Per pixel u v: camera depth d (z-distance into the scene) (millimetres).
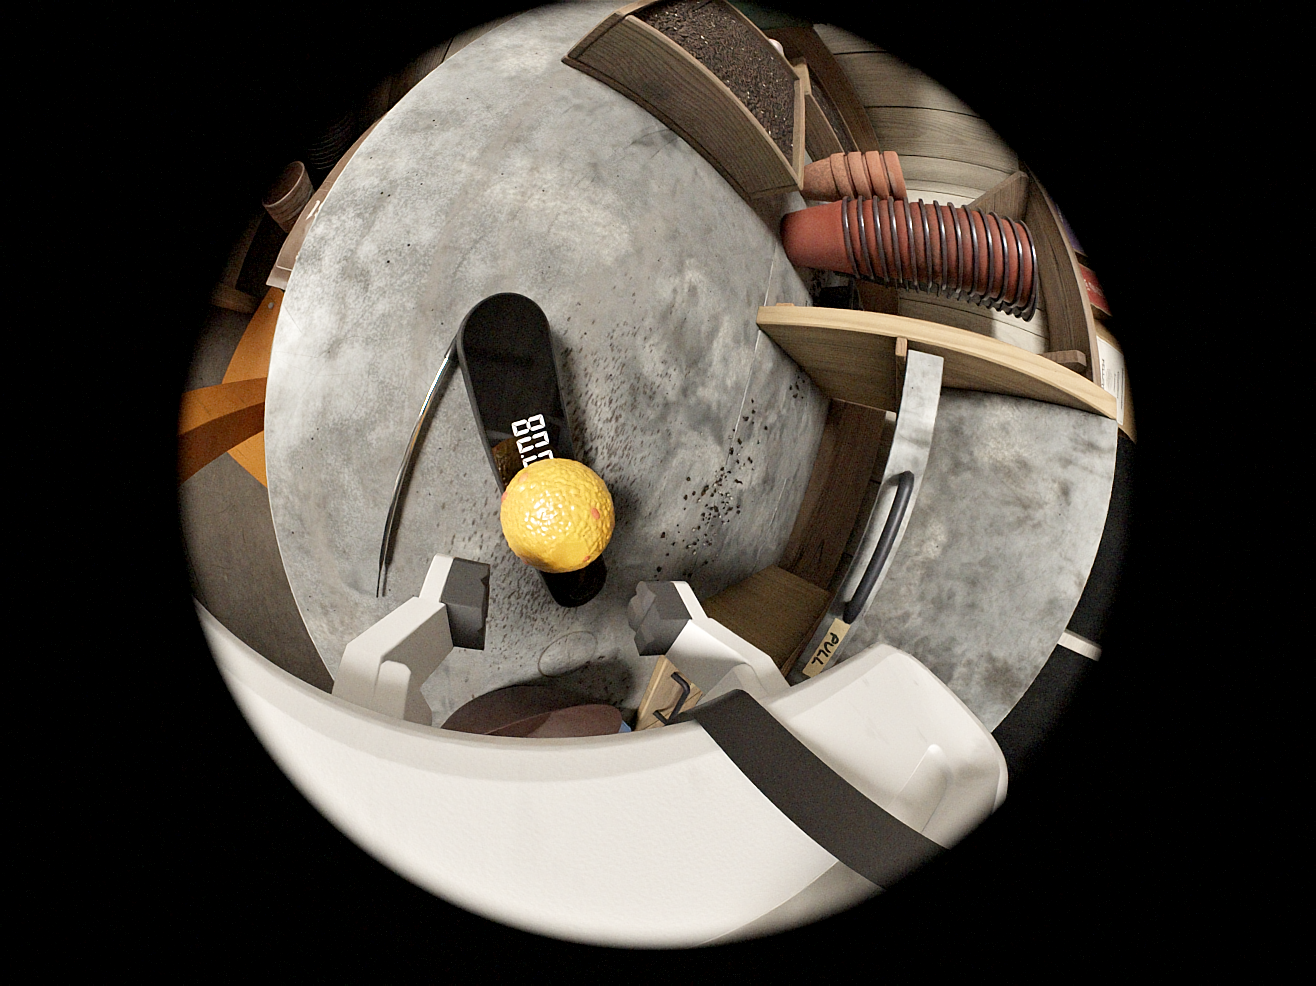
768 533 401
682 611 74
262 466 309
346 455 76
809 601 355
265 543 327
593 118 80
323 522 71
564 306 124
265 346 237
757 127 91
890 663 57
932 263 132
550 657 186
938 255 121
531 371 108
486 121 52
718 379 219
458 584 53
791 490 415
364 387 75
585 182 101
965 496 150
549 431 122
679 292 167
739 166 135
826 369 286
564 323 128
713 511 272
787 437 346
